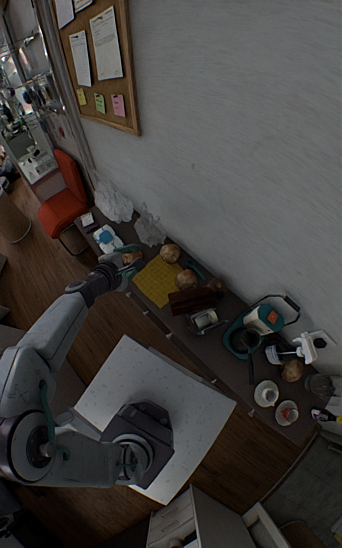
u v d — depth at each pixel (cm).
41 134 119.8
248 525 61.6
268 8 8.7
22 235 187.2
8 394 9.9
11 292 157.2
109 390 61.3
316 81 14.1
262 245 48.4
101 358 135.5
